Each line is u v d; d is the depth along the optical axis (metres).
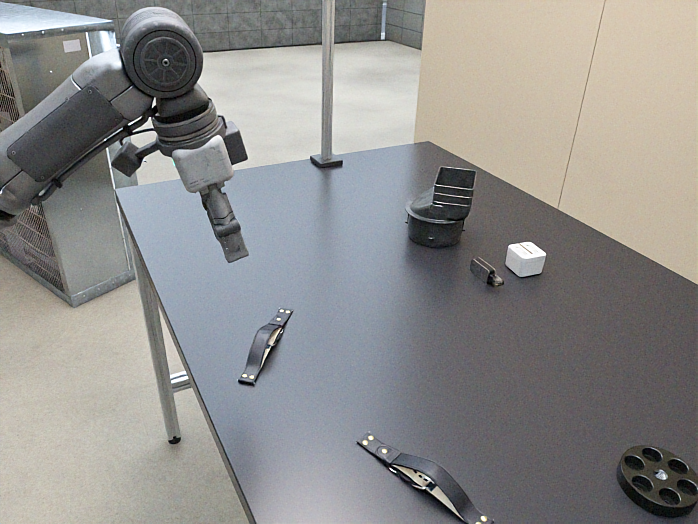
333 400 0.681
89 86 0.488
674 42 1.006
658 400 0.695
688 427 0.656
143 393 1.721
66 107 0.492
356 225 1.083
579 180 1.267
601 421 0.662
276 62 5.989
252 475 0.583
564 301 0.880
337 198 1.188
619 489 0.579
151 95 0.506
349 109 4.497
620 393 0.704
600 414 0.672
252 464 0.595
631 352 0.776
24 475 1.444
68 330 1.972
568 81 1.231
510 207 1.177
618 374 0.735
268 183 1.246
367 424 0.649
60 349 1.882
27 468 1.463
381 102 4.712
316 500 0.560
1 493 1.393
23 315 2.037
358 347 0.769
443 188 0.959
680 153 1.046
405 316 0.834
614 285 0.925
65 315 2.046
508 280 0.929
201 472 1.478
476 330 0.809
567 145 1.274
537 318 0.839
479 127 1.516
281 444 0.620
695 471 0.600
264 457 0.604
